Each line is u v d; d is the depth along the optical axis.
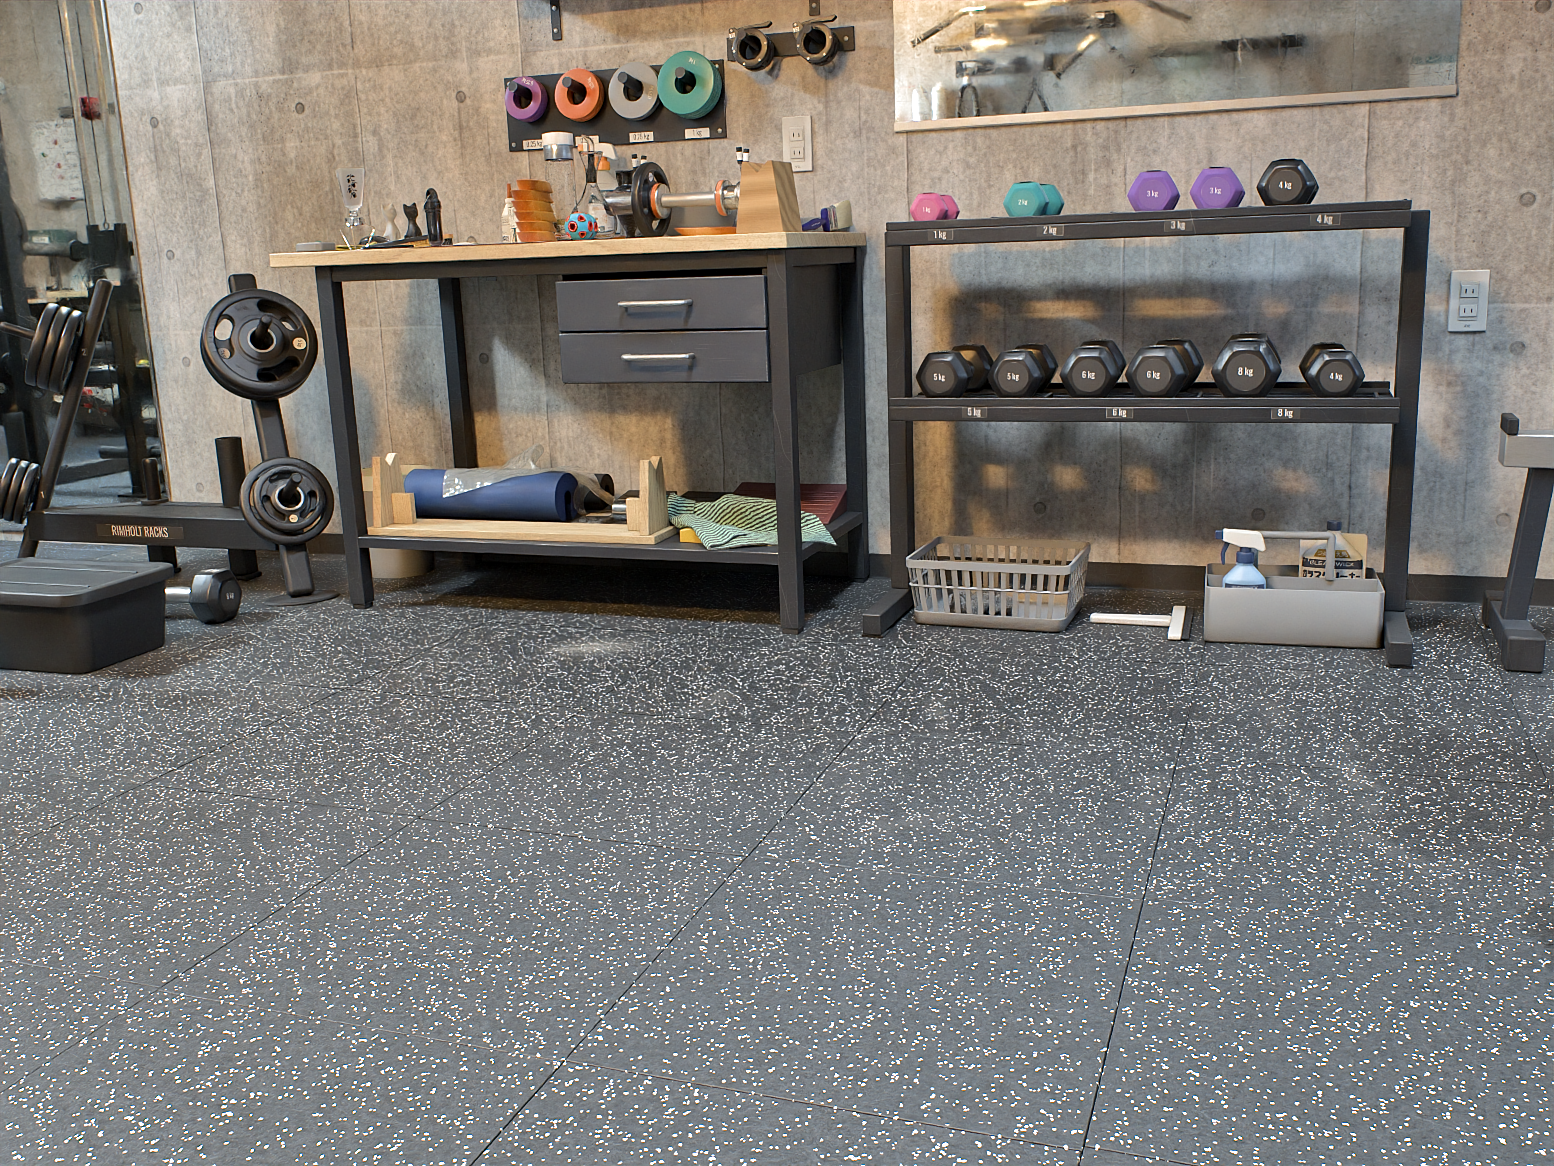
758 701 2.474
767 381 2.787
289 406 3.829
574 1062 1.380
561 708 2.475
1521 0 2.679
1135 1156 1.206
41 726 2.480
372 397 3.734
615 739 2.304
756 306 2.759
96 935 1.682
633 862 1.832
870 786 2.062
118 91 3.789
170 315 3.895
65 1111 1.328
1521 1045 1.349
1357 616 2.639
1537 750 2.107
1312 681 2.472
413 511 3.239
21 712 2.565
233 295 3.339
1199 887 1.702
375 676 2.711
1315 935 1.575
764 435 3.387
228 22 3.629
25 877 1.854
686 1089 1.327
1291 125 2.858
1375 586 2.721
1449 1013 1.408
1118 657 2.657
